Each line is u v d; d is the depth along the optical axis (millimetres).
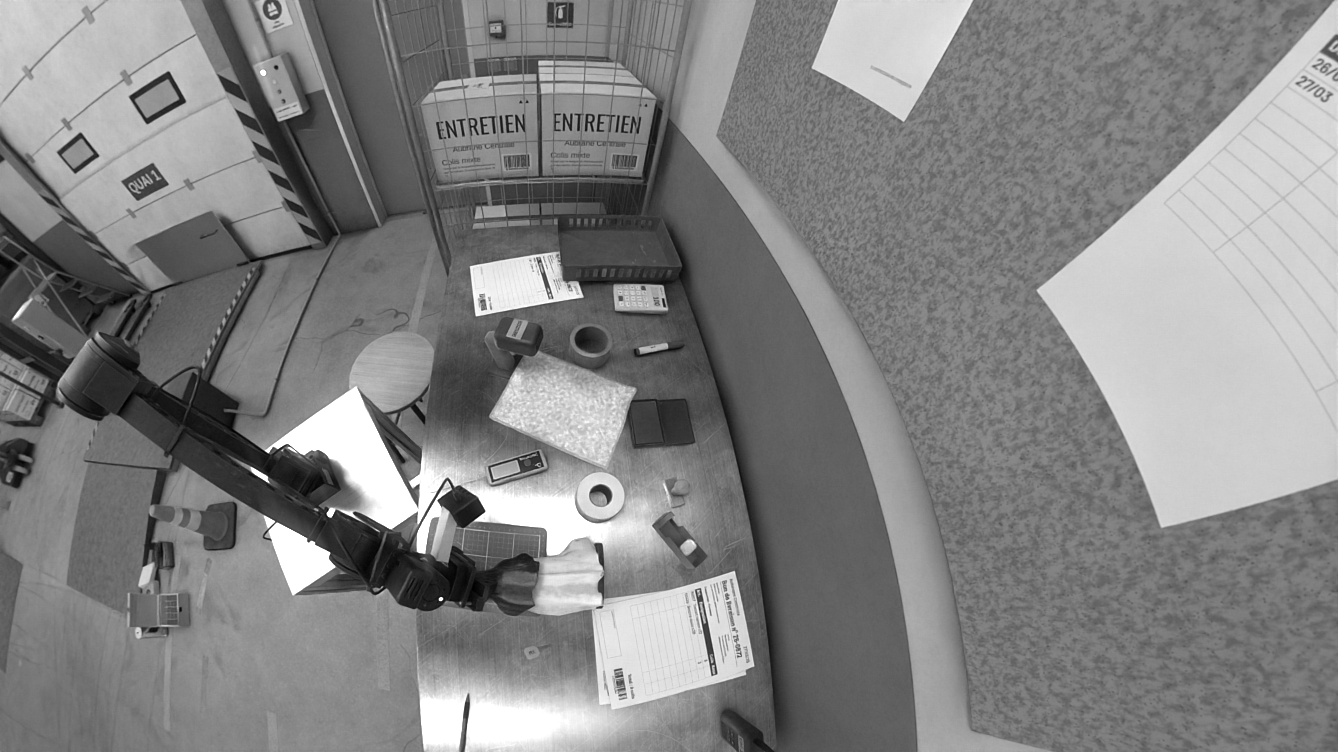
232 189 1684
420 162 916
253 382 1750
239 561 1247
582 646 532
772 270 571
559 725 458
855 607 358
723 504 661
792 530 536
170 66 844
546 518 646
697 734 441
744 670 497
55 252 1392
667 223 1080
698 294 915
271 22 942
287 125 1511
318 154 1784
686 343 852
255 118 1308
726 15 474
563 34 1368
